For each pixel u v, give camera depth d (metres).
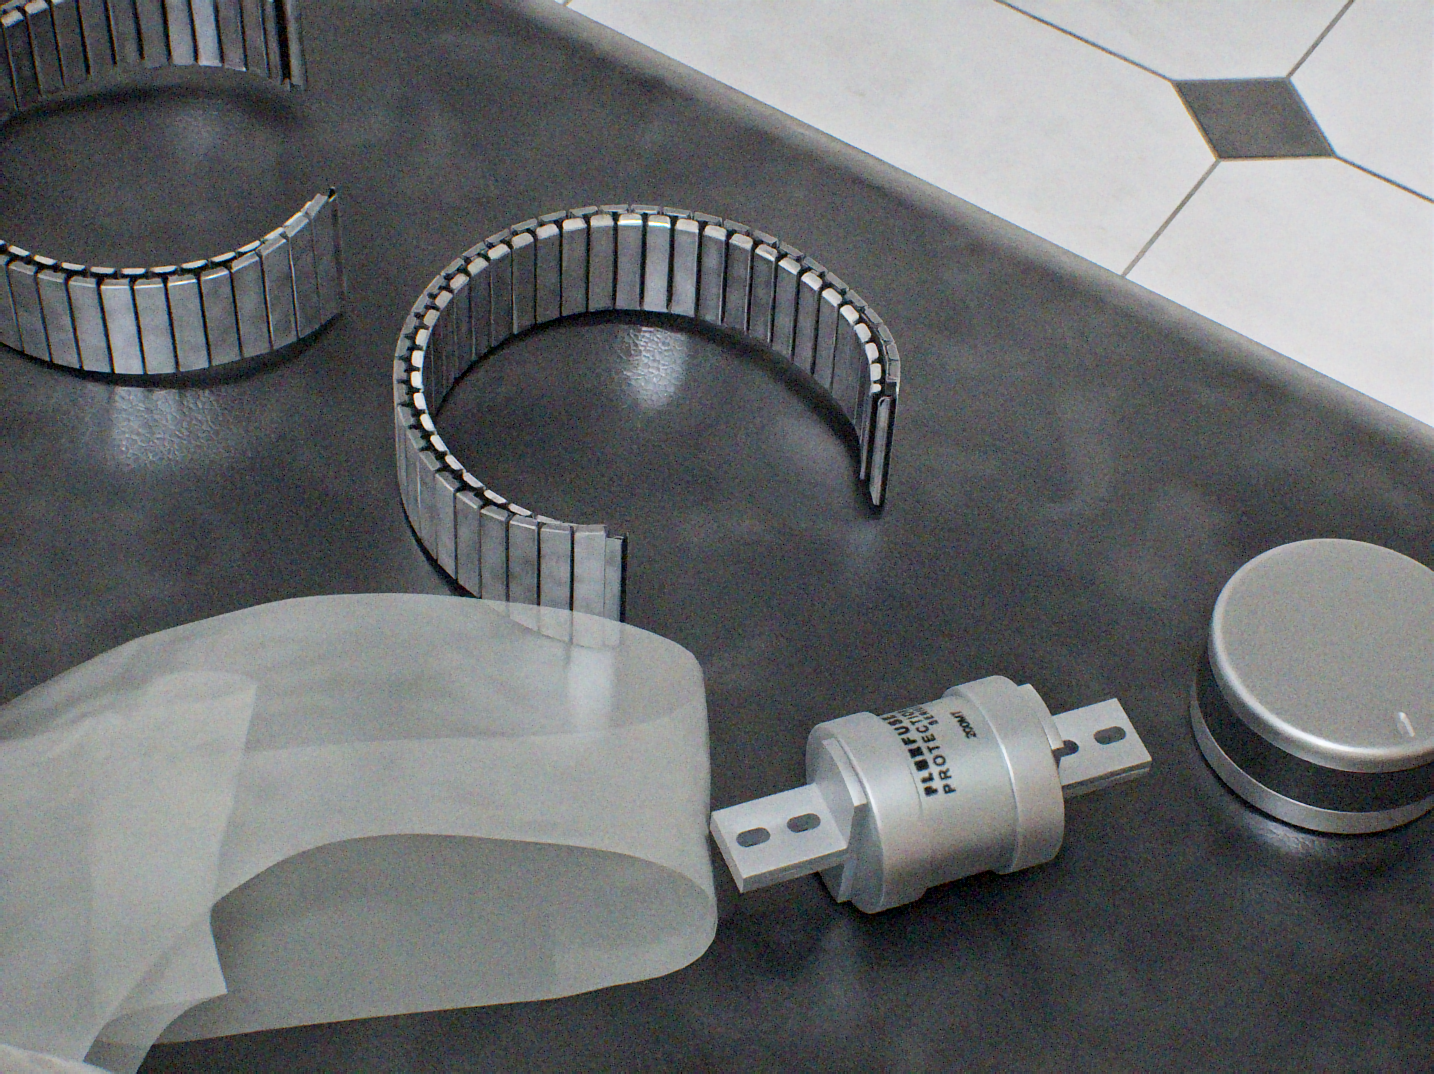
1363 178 1.689
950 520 0.551
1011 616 0.538
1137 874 0.506
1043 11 1.755
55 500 0.536
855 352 0.548
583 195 0.597
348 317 0.570
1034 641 0.535
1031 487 0.558
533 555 0.513
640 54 0.628
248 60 0.600
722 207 0.599
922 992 0.488
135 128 0.597
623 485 0.550
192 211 0.584
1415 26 1.773
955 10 1.750
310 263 0.553
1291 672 0.508
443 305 0.544
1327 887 0.507
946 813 0.480
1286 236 1.656
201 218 0.583
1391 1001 0.494
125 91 0.603
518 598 0.522
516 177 0.598
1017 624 0.537
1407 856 0.513
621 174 0.602
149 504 0.537
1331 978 0.496
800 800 0.488
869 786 0.476
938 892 0.500
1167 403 0.576
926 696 0.525
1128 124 1.702
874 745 0.480
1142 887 0.504
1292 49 1.752
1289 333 1.611
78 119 0.597
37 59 0.589
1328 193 1.680
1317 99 1.727
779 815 0.486
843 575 0.541
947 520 0.551
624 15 1.725
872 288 0.588
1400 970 0.498
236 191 0.588
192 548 0.532
